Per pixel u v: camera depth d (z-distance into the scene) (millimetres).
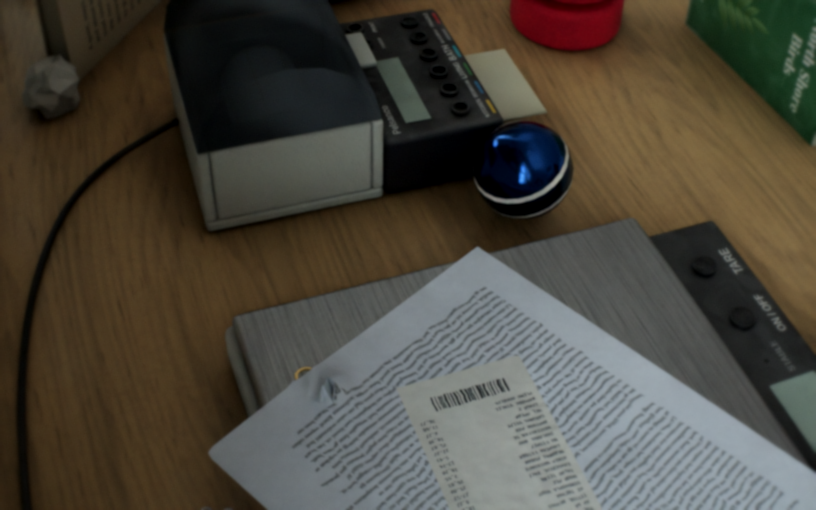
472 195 766
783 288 706
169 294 695
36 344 663
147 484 594
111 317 680
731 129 825
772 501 536
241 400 636
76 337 668
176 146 800
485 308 628
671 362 601
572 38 880
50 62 812
